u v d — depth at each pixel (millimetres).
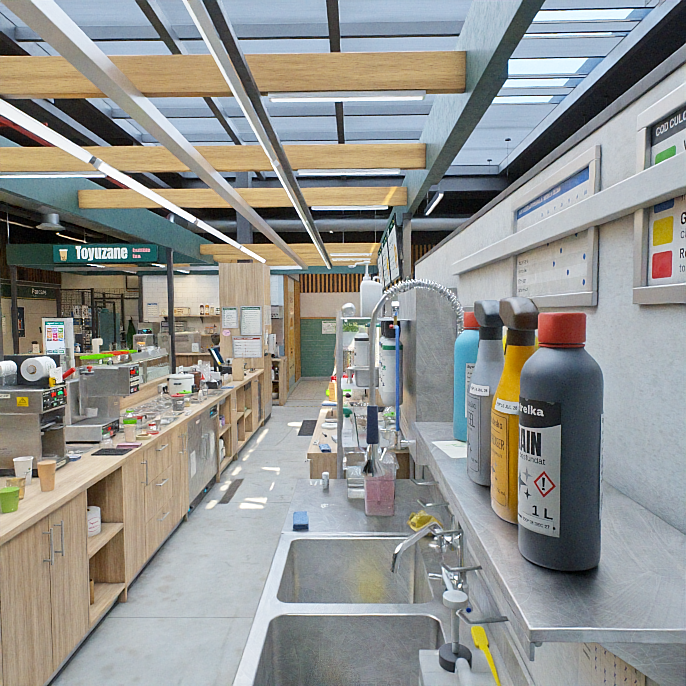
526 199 1202
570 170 960
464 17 5285
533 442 562
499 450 693
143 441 3845
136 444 3664
